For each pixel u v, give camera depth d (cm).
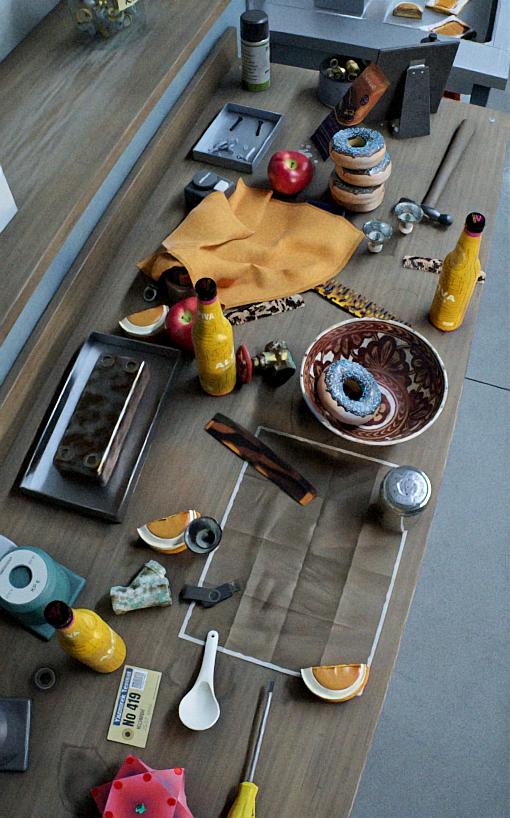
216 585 91.2
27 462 100.7
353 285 114.1
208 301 87.2
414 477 88.0
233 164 127.0
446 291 101.4
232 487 97.9
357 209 120.4
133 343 107.3
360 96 120.0
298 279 113.9
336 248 116.0
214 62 134.2
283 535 94.3
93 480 96.1
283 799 78.1
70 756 81.1
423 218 119.5
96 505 96.8
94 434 97.0
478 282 113.6
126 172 117.1
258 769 80.0
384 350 102.2
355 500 96.2
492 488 189.9
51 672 85.5
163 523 92.1
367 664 85.6
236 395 104.9
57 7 80.1
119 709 83.7
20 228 60.8
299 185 120.0
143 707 83.8
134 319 108.1
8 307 56.5
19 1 73.7
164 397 102.3
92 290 113.8
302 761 80.3
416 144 130.6
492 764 155.1
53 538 95.1
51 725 83.0
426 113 128.0
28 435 102.8
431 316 108.9
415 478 87.9
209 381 101.2
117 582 91.9
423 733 159.9
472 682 165.2
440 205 122.5
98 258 112.4
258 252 114.3
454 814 150.0
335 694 81.4
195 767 80.3
